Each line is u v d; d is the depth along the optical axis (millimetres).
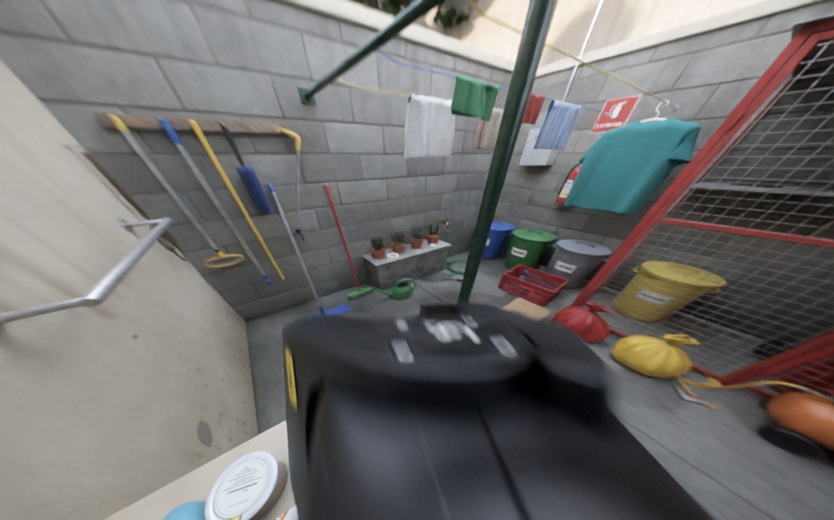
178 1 801
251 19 912
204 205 1175
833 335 878
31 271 465
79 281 558
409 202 1933
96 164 830
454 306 106
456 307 104
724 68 1198
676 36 1259
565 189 1911
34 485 322
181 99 930
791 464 895
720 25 1148
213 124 1011
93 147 880
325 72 1131
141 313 704
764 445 955
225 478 300
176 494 324
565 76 1706
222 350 1103
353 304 1902
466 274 712
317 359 54
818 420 851
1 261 424
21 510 301
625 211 1526
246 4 884
